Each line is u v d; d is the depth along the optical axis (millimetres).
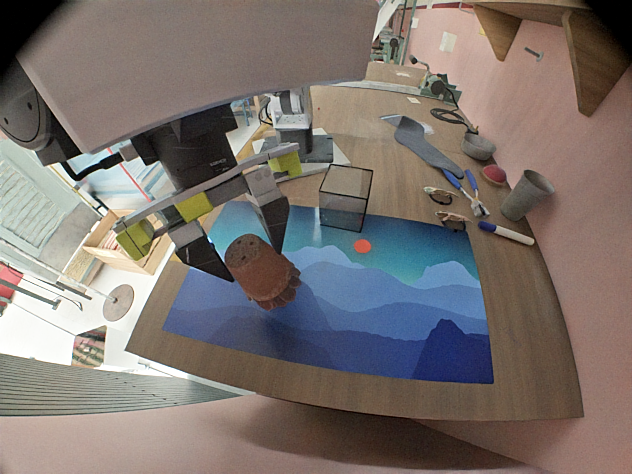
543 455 246
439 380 241
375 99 671
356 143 496
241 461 228
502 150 462
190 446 227
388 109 623
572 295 265
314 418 608
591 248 235
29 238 762
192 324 277
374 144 495
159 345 263
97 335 790
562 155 282
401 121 526
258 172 151
